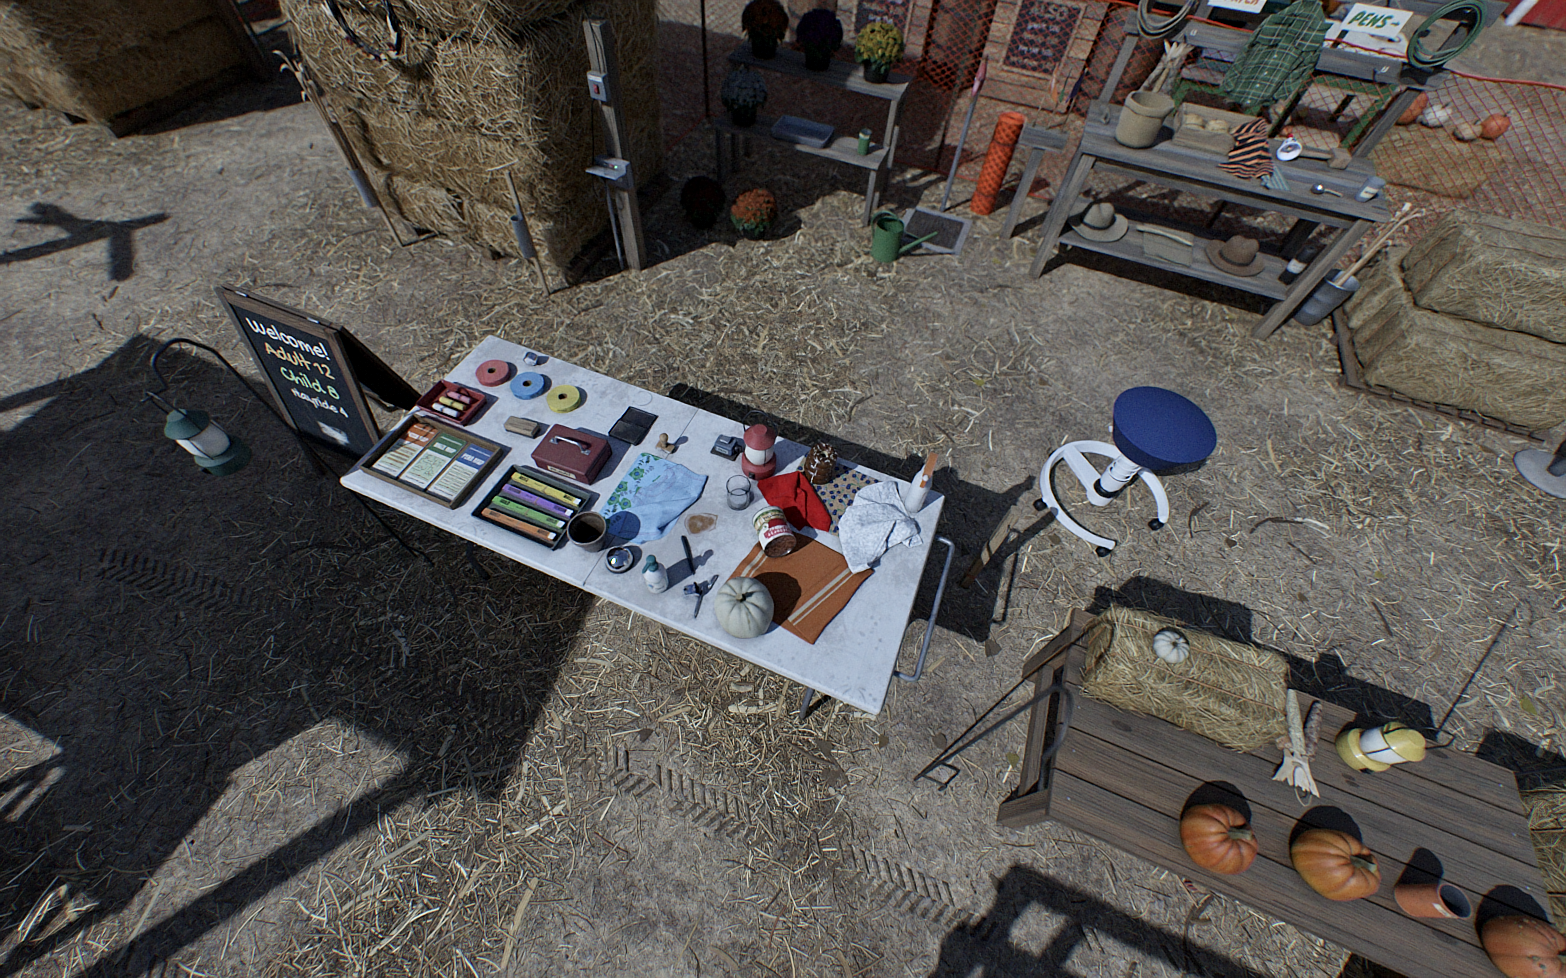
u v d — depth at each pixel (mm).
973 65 5254
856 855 2027
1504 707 2417
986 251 4034
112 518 2616
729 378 3260
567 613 2464
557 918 1894
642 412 2132
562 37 2824
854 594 1773
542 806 2067
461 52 2695
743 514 1913
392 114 3144
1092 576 2671
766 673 2361
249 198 3999
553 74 2815
